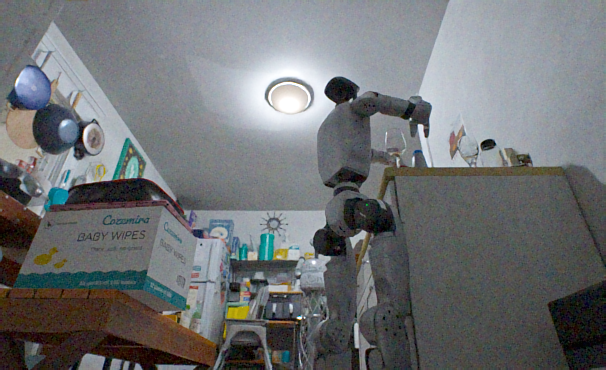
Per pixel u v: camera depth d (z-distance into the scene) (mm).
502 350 952
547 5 1328
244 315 3531
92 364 2898
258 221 4865
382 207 1002
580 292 781
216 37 2567
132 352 1960
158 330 1379
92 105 2853
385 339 823
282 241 4631
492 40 1746
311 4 2344
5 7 531
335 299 1097
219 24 2479
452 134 2269
